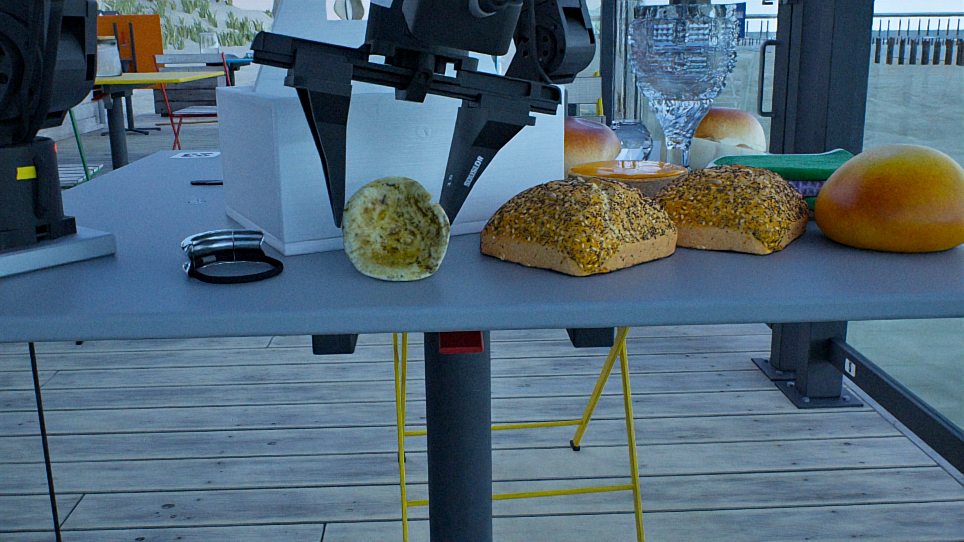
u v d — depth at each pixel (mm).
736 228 550
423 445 2035
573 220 509
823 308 463
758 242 545
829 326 2195
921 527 1663
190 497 1818
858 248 562
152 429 2136
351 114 564
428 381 822
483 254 562
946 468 1886
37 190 539
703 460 1940
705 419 2148
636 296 467
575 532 1668
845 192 554
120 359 2610
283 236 561
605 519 1711
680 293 471
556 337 2744
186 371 2509
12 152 530
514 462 1945
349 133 566
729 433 2071
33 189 542
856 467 1899
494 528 1686
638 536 1585
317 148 515
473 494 834
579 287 485
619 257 513
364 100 566
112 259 564
